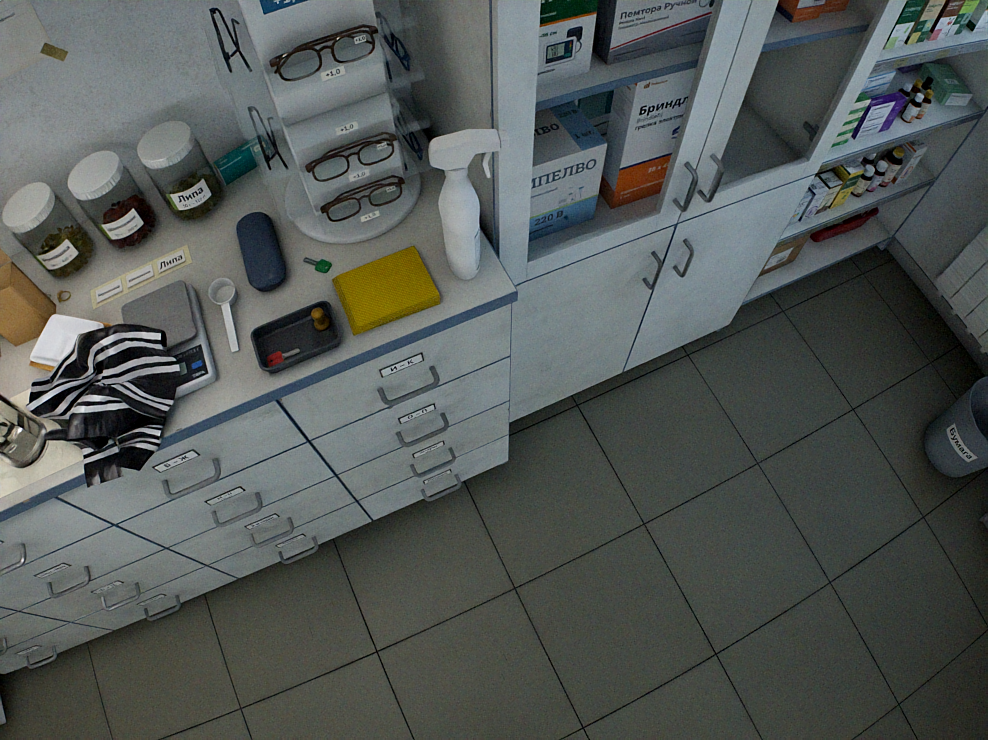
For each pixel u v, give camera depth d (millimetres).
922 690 1472
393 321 927
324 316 919
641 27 838
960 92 1453
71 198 983
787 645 1545
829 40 1078
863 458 1774
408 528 1692
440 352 1036
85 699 1459
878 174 1655
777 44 929
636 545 1671
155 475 945
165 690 1485
